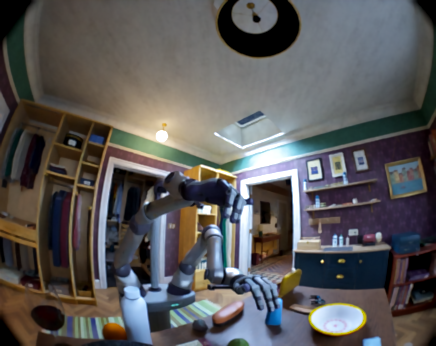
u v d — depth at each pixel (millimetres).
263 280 327
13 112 538
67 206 1178
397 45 463
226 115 2271
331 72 1235
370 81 1123
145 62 1259
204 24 914
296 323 380
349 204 1686
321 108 1867
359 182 1611
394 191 1279
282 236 5922
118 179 3311
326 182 2093
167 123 2465
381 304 275
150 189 2917
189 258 828
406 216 1077
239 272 468
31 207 1029
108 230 2800
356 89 1337
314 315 364
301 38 947
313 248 1689
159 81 1566
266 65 1346
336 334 218
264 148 3055
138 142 2530
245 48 766
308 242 1727
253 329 383
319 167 2206
